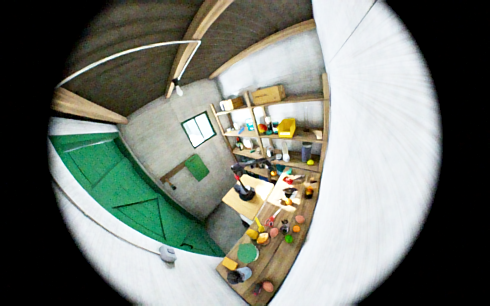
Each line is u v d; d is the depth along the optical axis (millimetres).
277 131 1093
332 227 147
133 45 160
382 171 52
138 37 152
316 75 696
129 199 368
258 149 1475
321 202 439
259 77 1071
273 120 1300
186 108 1229
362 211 68
